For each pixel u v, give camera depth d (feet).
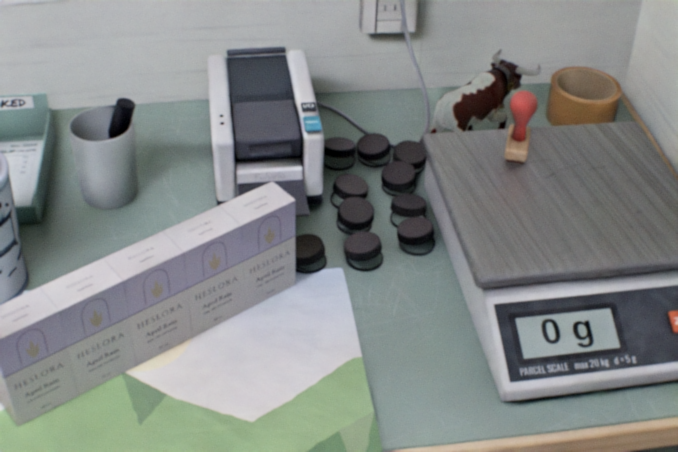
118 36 4.159
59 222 3.702
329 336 3.297
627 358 3.094
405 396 3.116
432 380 3.169
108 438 2.930
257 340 3.272
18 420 2.940
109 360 3.067
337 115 4.299
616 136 3.745
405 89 4.476
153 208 3.782
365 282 3.508
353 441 2.948
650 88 4.410
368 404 3.074
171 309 3.132
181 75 4.322
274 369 3.178
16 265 3.317
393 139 4.175
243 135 3.598
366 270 3.545
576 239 3.276
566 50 4.521
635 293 3.201
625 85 4.680
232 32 4.229
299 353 3.234
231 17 4.185
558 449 3.022
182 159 4.025
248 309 3.380
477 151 3.636
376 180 3.957
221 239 3.117
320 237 3.684
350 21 4.278
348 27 4.295
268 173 3.677
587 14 4.416
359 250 3.518
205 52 4.270
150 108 4.302
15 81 4.213
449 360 3.237
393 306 3.421
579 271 3.172
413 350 3.267
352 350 3.252
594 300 3.176
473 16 4.346
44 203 3.780
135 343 3.104
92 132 3.780
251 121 3.668
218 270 3.181
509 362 3.054
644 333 3.139
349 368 3.192
